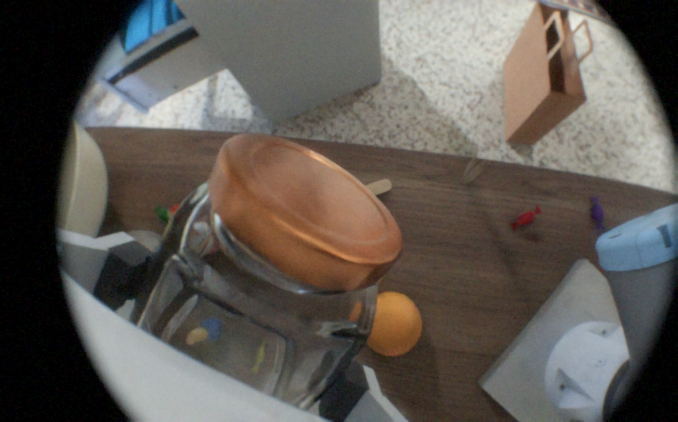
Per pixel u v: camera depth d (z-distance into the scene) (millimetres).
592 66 1282
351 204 87
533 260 327
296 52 965
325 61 1065
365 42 1048
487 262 330
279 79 1058
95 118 1419
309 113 1316
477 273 328
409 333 290
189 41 770
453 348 315
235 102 1354
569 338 281
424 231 341
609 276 173
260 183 62
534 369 289
